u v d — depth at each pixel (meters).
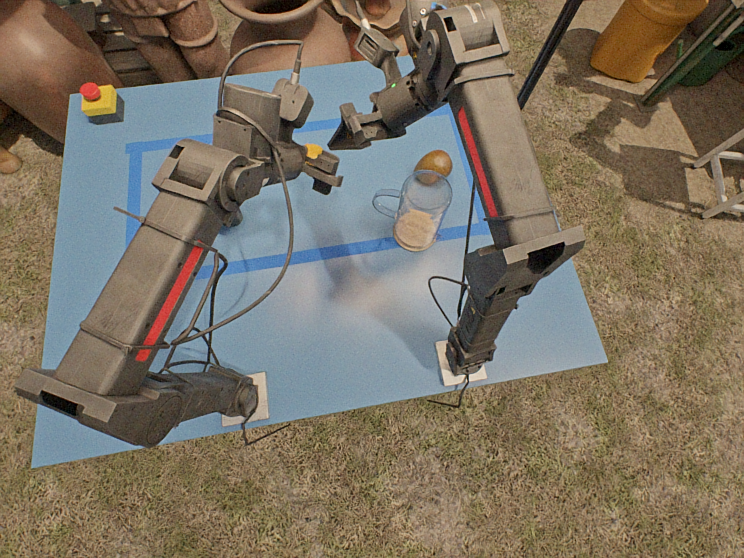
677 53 1.895
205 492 1.391
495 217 0.364
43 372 0.298
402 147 0.921
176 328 0.769
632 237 1.775
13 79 1.307
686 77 2.036
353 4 1.386
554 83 2.063
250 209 0.859
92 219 0.842
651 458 1.463
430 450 1.464
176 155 0.360
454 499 1.412
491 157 0.350
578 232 0.348
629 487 1.437
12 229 1.720
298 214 0.857
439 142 0.928
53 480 1.404
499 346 0.771
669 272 1.710
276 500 1.398
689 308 1.670
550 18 2.219
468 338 0.570
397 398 0.735
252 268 0.813
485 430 1.491
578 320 0.792
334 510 1.389
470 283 0.446
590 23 2.213
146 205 0.856
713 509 1.420
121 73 1.847
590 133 1.961
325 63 1.178
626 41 1.897
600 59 2.038
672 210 1.826
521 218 0.348
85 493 1.392
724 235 1.788
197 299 0.789
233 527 1.368
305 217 0.855
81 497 1.388
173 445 1.450
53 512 1.371
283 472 1.428
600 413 1.517
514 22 2.203
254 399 0.654
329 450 1.454
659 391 1.545
